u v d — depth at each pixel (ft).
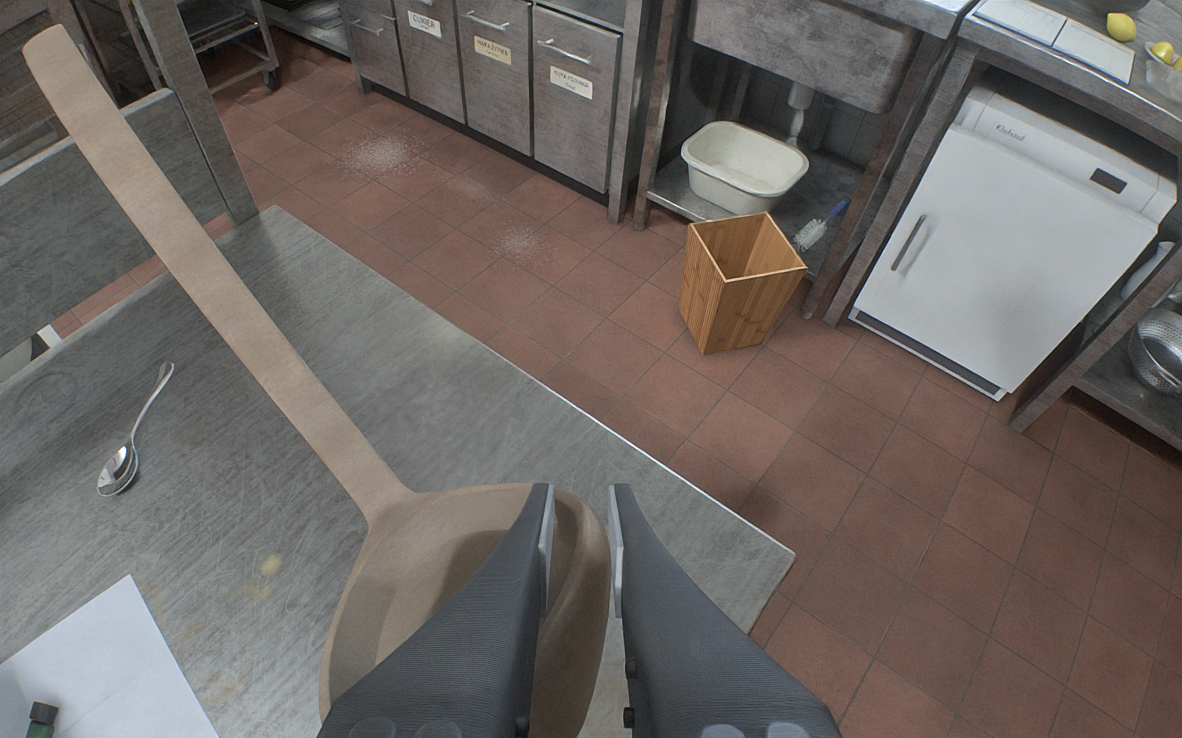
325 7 8.370
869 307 5.481
